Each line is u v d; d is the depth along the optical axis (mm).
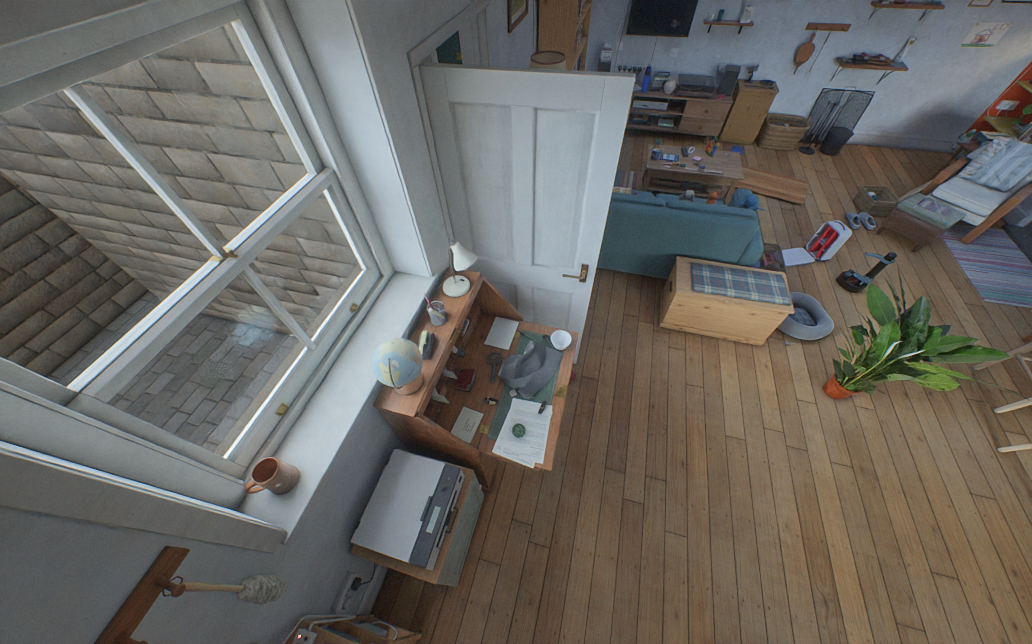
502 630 1901
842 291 3243
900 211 3454
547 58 2642
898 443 2422
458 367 2031
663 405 2636
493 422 1828
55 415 758
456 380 1981
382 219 1667
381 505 1581
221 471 1187
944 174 3470
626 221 2867
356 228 1603
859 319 3050
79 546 677
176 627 899
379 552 1477
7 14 478
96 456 839
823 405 2599
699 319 2881
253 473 1200
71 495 639
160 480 987
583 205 1751
